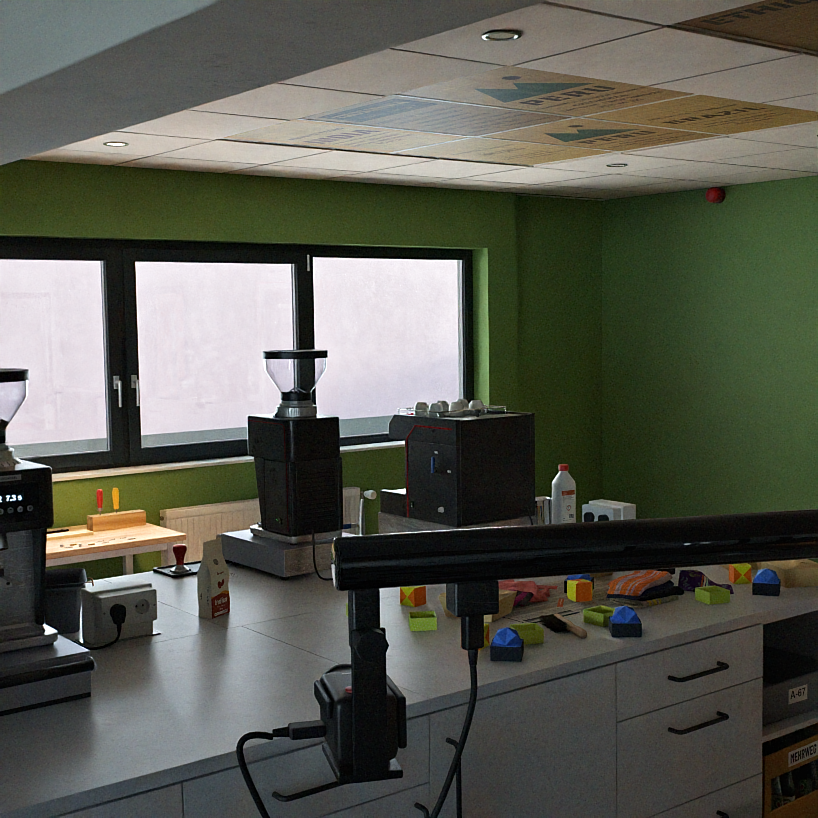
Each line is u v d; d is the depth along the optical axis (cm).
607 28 328.4
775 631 403.1
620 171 665.0
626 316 824.3
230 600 362.5
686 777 324.0
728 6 307.3
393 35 153.3
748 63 378.9
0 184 574.6
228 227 650.1
